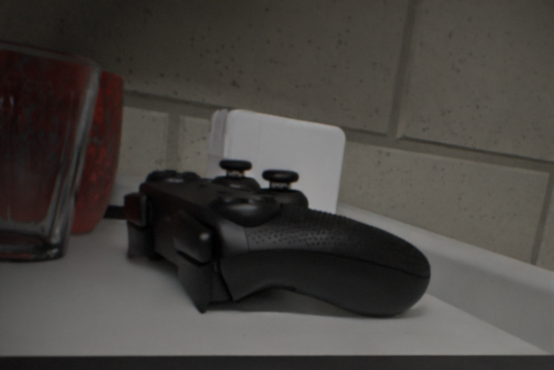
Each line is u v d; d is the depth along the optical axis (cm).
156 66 52.9
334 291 28.0
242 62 55.6
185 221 26.9
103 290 28.2
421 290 30.0
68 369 18.6
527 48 66.7
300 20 56.6
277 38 56.2
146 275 32.1
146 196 32.2
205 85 54.9
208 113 55.9
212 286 26.9
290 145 43.6
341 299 28.5
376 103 61.6
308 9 56.6
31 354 19.8
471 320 32.9
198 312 27.0
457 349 27.3
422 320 31.4
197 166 56.4
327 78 59.0
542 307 29.8
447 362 24.6
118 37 51.2
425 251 39.0
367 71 60.4
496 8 64.0
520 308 31.2
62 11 49.2
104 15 50.4
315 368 21.8
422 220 67.3
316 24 57.3
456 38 63.1
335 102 59.9
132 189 46.5
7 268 29.5
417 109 63.5
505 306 32.2
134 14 51.2
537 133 70.1
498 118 67.6
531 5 65.5
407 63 62.1
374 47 60.0
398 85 62.4
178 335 23.7
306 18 56.8
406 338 27.8
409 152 64.7
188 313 26.7
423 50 62.0
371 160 63.0
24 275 28.7
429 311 33.5
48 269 30.4
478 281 34.2
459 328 30.9
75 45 50.2
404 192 65.5
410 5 60.6
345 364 22.6
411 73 62.2
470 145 67.1
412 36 61.5
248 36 55.2
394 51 60.9
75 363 19.1
